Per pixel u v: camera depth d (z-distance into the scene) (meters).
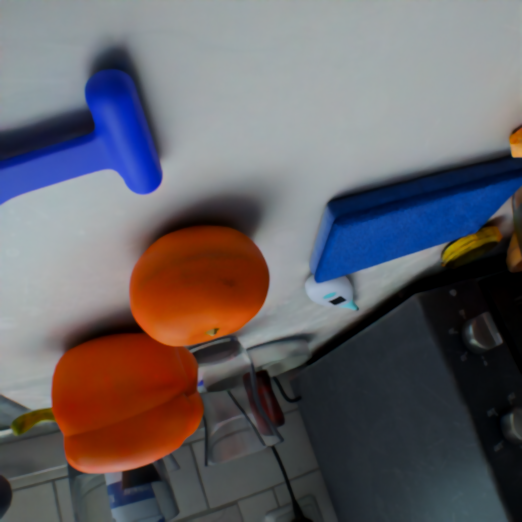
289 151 0.124
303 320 0.345
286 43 0.086
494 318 0.334
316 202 0.161
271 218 0.161
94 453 0.180
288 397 0.557
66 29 0.065
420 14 0.087
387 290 0.352
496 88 0.125
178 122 0.098
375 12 0.084
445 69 0.109
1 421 0.333
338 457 0.489
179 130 0.100
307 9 0.079
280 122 0.110
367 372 0.402
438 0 0.085
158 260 0.130
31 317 0.167
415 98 0.118
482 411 0.285
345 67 0.098
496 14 0.093
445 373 0.299
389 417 0.376
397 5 0.083
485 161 0.176
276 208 0.155
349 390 0.440
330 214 0.161
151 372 0.189
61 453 0.487
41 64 0.069
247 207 0.147
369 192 0.164
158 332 0.136
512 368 0.314
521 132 0.153
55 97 0.077
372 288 0.325
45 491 0.477
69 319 0.183
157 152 0.105
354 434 0.444
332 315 0.367
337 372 0.459
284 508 0.549
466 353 0.307
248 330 0.313
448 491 0.308
